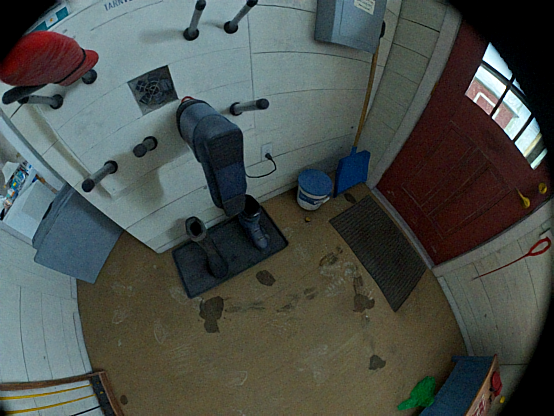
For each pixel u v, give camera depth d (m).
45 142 0.248
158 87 0.332
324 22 0.293
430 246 0.922
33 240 0.598
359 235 1.125
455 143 0.461
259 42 0.371
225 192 0.430
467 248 0.592
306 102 0.698
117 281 1.071
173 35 0.221
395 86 0.608
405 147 0.820
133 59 0.226
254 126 0.629
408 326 0.801
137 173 0.531
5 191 1.499
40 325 0.499
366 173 1.254
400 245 1.063
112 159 0.427
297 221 1.212
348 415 0.596
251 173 0.988
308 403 0.680
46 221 0.651
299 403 0.686
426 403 0.424
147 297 1.017
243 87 0.459
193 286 1.041
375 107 0.850
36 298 0.559
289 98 0.645
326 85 0.634
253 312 0.961
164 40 0.223
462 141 0.410
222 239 1.176
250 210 1.083
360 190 1.319
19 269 0.475
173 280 1.067
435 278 0.911
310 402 0.682
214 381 0.777
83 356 0.733
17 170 1.848
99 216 0.993
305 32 0.359
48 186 1.982
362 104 0.833
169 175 0.712
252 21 0.288
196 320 0.949
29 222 0.707
